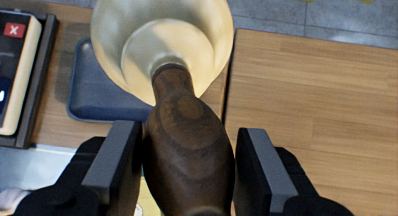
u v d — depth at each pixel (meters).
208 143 0.091
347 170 0.504
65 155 0.495
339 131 0.516
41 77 0.500
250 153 0.085
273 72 0.531
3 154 0.493
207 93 0.521
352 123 0.519
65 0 1.541
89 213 0.057
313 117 0.519
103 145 0.082
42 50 0.503
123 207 0.075
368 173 0.504
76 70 0.507
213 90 0.522
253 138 0.093
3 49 0.474
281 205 0.070
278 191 0.070
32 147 0.496
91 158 0.084
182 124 0.096
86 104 0.507
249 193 0.082
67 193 0.059
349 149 0.511
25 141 0.479
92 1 1.544
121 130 0.091
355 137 0.514
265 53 0.537
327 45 0.543
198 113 0.102
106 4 0.197
